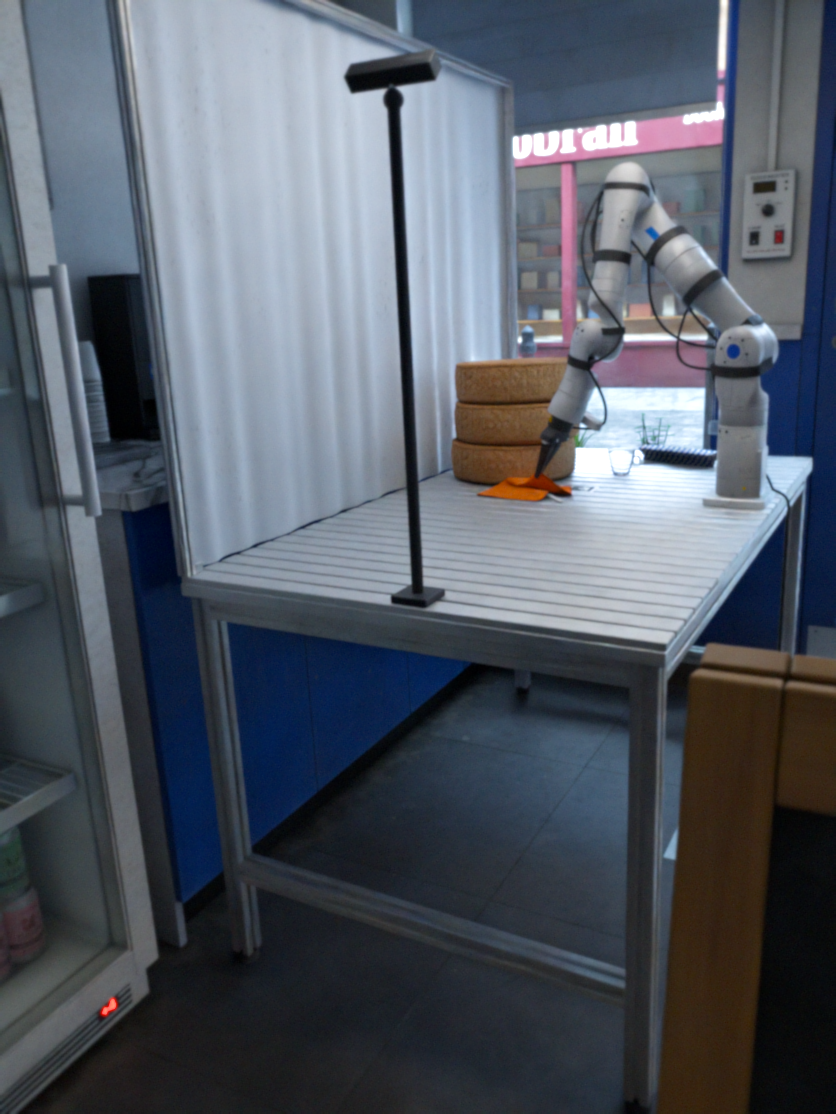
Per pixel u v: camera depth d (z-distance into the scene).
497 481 2.124
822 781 0.446
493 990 1.640
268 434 1.716
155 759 1.678
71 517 1.345
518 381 2.056
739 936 0.465
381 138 1.957
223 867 1.692
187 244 1.496
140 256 1.399
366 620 1.371
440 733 2.609
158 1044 1.555
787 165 2.410
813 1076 0.460
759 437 1.802
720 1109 0.473
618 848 2.037
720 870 0.468
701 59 2.482
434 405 2.263
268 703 1.931
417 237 2.132
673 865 1.969
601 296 1.876
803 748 0.449
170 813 1.699
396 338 2.079
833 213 2.395
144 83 1.390
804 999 0.460
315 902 1.597
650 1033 1.331
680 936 0.478
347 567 1.554
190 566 1.536
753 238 2.462
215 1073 1.491
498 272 2.513
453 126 2.221
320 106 1.767
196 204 1.510
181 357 1.507
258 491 1.715
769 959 0.467
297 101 1.702
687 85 2.516
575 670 1.235
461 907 1.866
